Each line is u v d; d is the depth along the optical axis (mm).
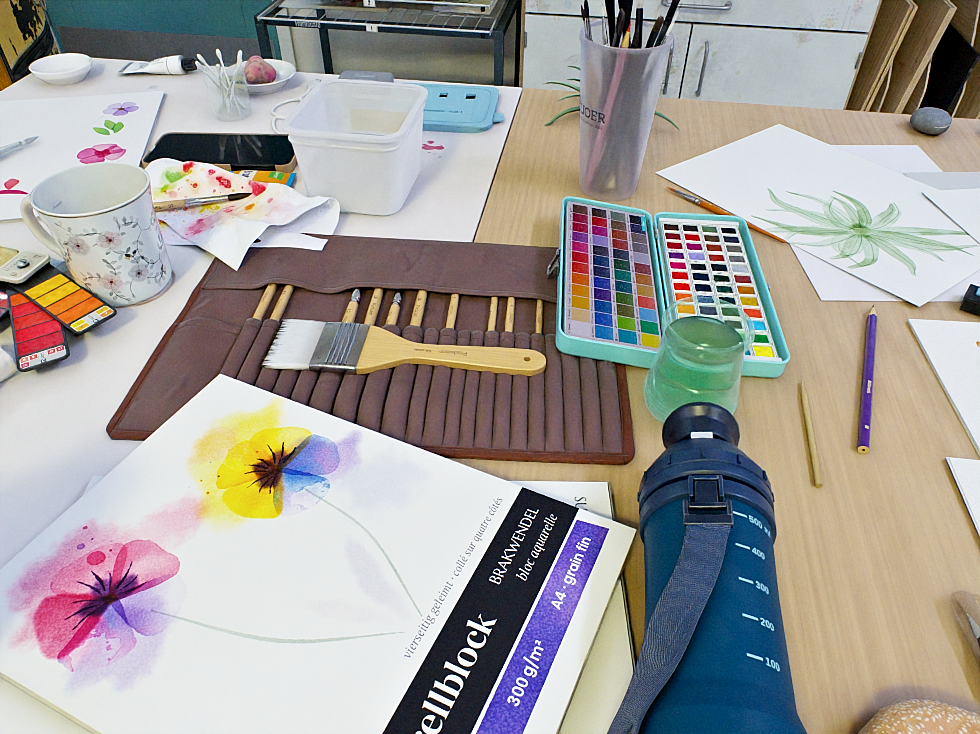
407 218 706
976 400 524
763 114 899
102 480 434
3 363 521
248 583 384
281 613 372
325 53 2623
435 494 429
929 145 839
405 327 564
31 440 489
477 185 757
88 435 492
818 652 384
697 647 316
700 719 289
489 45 2572
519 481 455
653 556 371
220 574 388
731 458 390
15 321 559
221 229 657
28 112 868
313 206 667
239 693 341
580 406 504
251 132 845
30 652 355
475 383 520
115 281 577
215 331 564
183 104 902
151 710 335
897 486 468
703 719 289
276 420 472
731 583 337
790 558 427
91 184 595
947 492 465
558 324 540
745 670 306
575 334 537
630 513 450
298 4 2138
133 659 353
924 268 649
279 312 580
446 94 916
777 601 346
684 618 324
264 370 523
